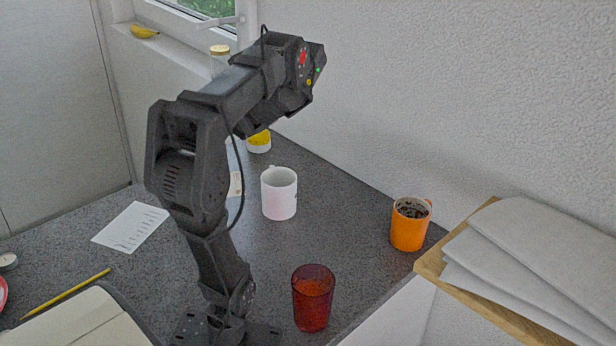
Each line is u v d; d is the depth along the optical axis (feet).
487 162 3.055
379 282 3.081
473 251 2.486
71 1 6.363
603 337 2.084
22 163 6.839
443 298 3.850
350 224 3.538
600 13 2.278
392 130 3.542
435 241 3.409
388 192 3.834
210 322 2.567
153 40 5.941
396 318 3.466
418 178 3.540
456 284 2.390
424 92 3.199
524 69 2.648
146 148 1.832
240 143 4.435
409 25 3.079
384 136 3.625
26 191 7.059
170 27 5.848
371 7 3.243
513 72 2.700
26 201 7.126
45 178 7.179
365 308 2.907
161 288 2.999
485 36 2.738
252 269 3.148
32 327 2.119
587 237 2.543
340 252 3.296
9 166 6.729
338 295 2.985
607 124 2.448
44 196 7.292
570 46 2.431
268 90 2.122
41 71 6.480
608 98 2.397
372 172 3.880
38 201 7.259
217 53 4.824
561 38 2.447
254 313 2.858
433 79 3.107
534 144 2.777
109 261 3.177
